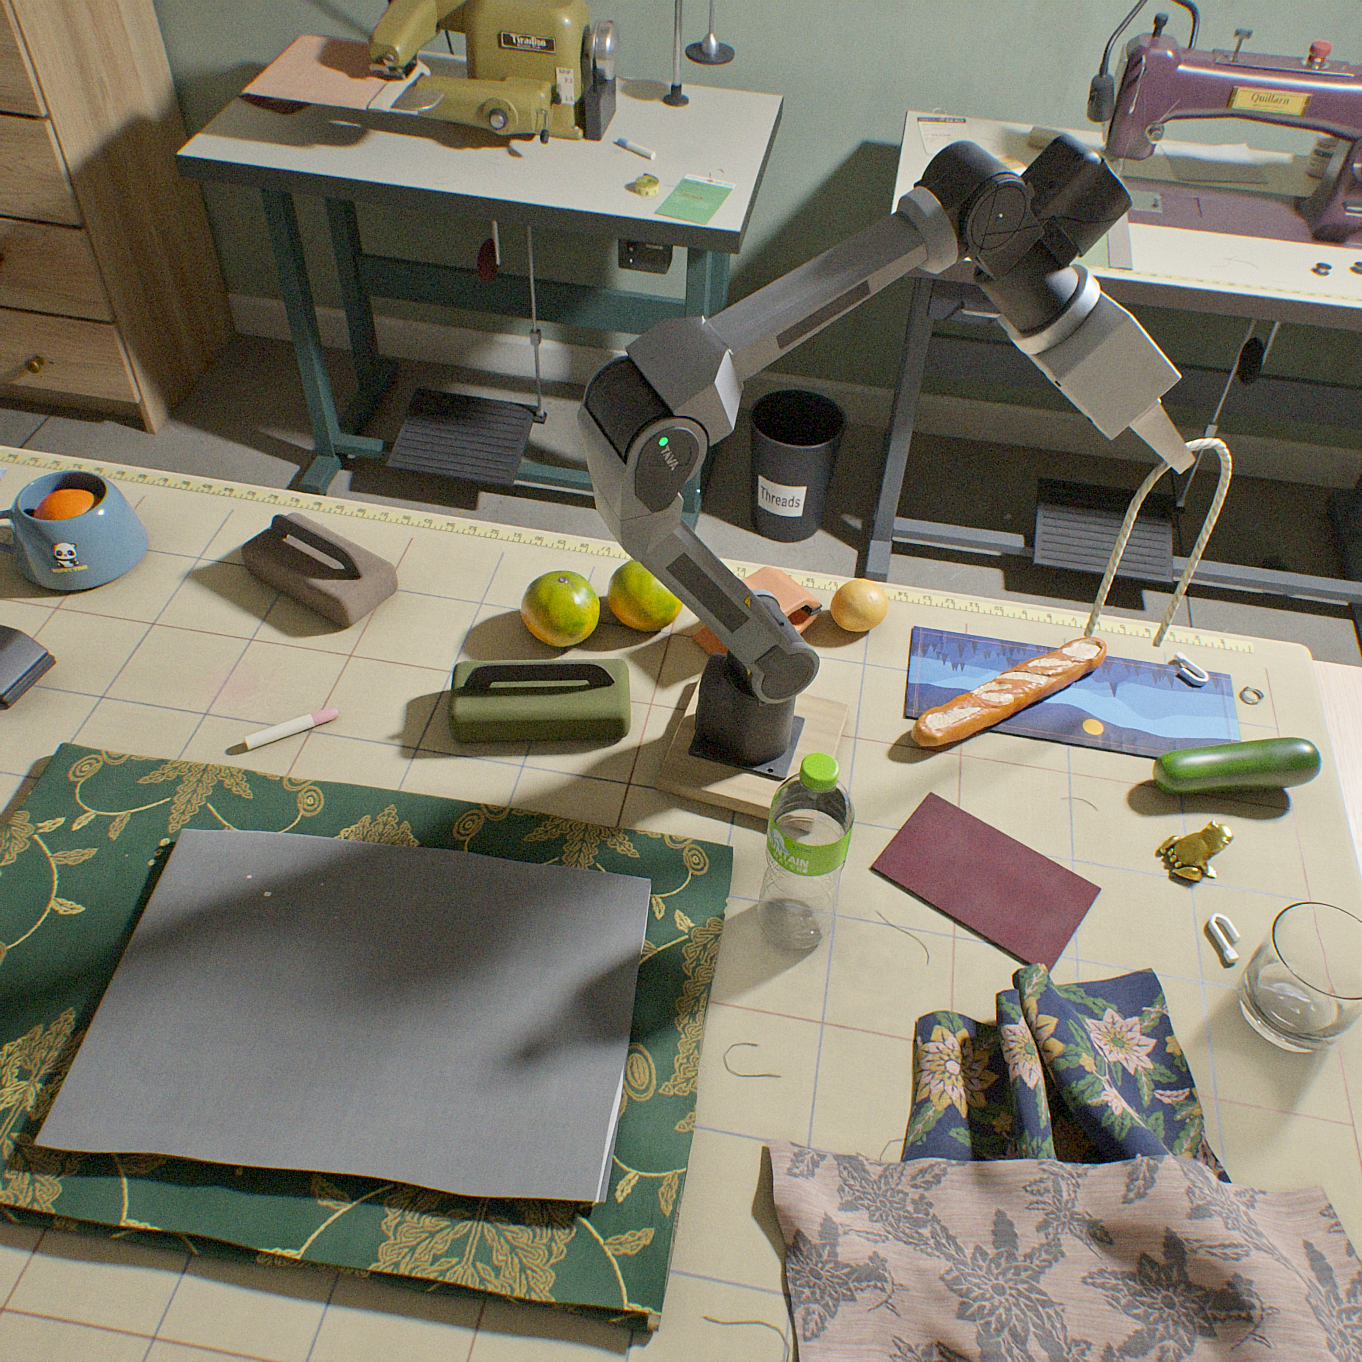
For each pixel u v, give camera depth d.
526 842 1.097
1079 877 1.115
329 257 3.063
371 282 2.823
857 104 2.600
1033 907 1.091
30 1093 0.928
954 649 1.305
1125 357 0.906
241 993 0.972
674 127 2.418
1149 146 2.185
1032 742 1.226
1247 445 2.972
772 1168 0.929
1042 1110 0.926
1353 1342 0.859
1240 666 1.311
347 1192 0.888
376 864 1.056
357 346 2.930
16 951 1.006
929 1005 1.025
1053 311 0.924
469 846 1.092
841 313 0.858
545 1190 0.881
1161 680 1.288
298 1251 0.859
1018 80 2.516
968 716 1.209
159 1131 0.898
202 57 2.775
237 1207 0.878
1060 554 2.618
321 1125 0.905
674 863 1.087
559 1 2.264
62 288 2.676
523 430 2.782
